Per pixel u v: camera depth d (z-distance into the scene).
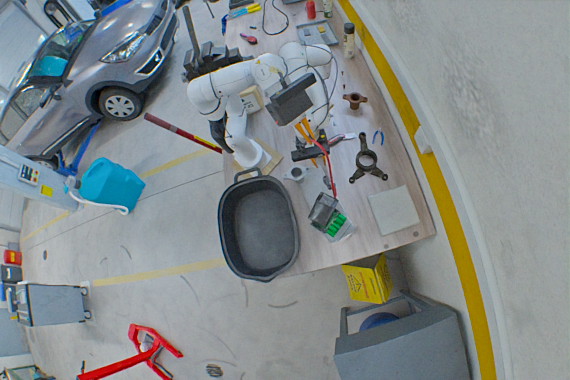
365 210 0.995
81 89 1.327
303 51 0.621
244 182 0.924
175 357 1.435
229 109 0.783
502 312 0.539
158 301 1.597
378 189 1.022
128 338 1.431
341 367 0.739
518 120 0.387
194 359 1.450
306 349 1.538
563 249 0.320
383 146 1.085
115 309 1.516
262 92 1.191
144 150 2.074
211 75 0.501
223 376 1.420
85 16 1.588
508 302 0.520
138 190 1.854
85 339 1.313
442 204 0.863
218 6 2.948
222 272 1.714
